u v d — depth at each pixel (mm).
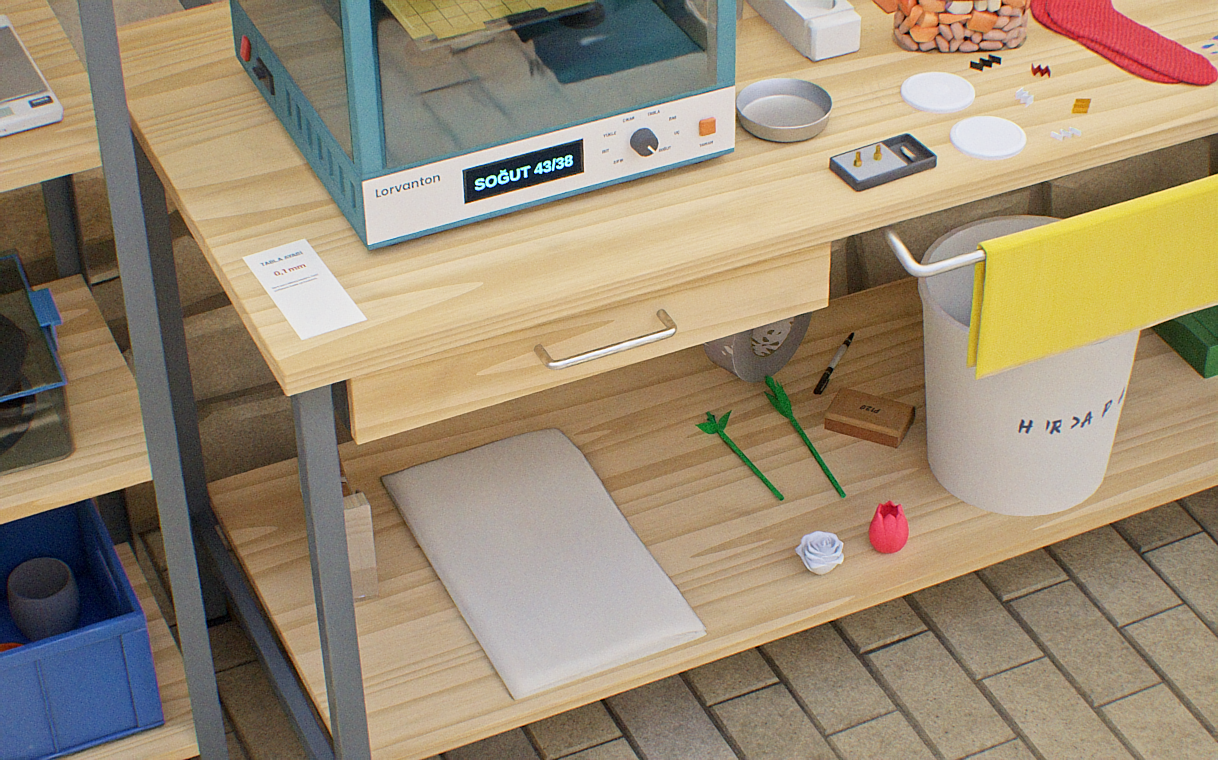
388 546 2792
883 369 3038
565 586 2721
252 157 2333
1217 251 2404
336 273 2180
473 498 2825
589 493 2836
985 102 2393
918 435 2936
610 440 2937
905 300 3151
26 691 2554
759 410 2978
